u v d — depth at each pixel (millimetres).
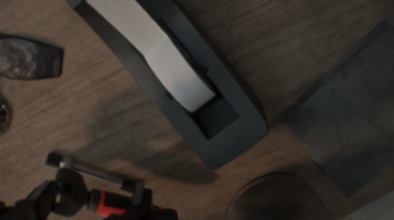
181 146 286
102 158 279
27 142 261
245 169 309
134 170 290
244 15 243
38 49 222
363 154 320
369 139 312
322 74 277
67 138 265
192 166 298
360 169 328
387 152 323
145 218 201
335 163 315
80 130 264
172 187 305
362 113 295
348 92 280
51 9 218
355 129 303
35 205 207
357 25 261
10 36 219
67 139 266
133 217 193
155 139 279
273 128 293
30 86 240
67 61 237
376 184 356
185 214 324
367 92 284
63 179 236
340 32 261
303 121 283
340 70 268
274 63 265
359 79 276
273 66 266
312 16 251
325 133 295
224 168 305
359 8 254
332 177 324
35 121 254
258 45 256
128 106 262
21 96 242
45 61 228
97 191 242
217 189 315
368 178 333
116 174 289
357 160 322
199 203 320
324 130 293
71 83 245
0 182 274
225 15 241
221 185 314
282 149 306
